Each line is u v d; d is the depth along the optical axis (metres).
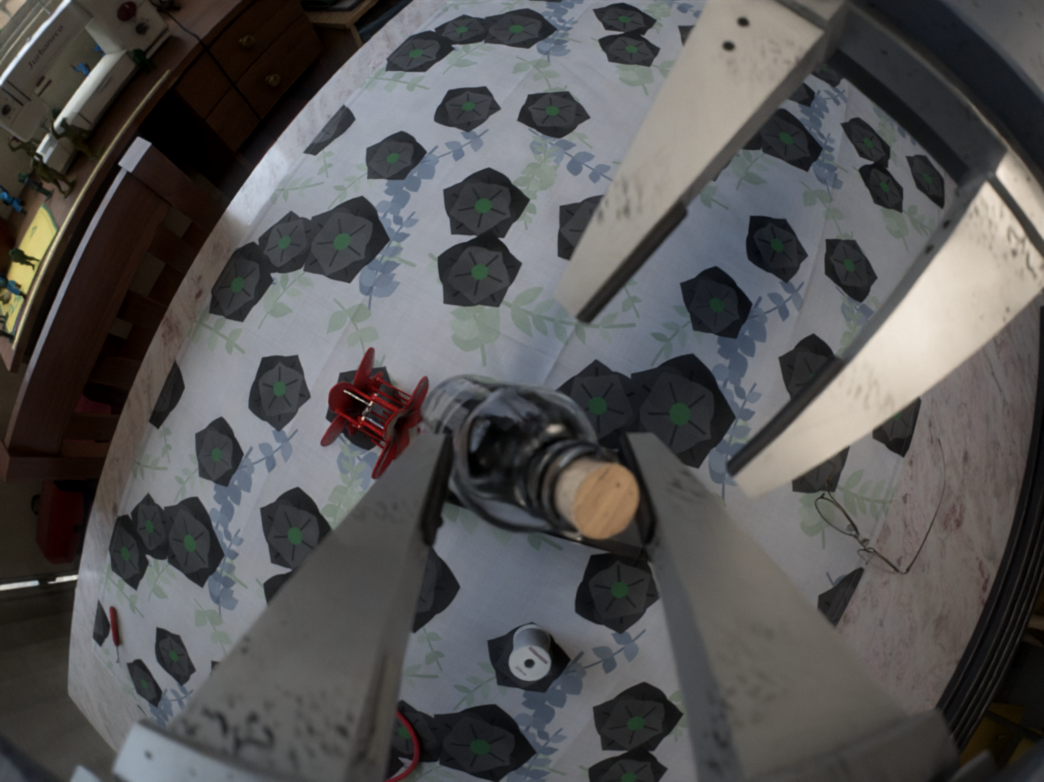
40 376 0.280
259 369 0.371
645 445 0.106
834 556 0.316
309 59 0.842
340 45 1.024
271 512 0.350
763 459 0.079
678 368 0.351
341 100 0.420
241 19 0.598
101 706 0.317
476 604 0.330
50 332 0.276
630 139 0.388
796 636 0.052
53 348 0.286
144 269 1.097
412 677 0.321
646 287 0.363
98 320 0.334
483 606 0.329
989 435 0.318
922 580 0.302
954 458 0.319
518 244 0.375
